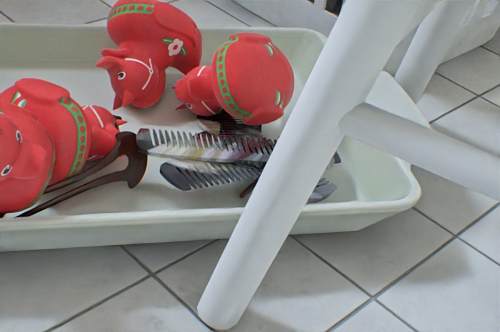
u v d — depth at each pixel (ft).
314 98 1.197
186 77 1.880
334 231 1.748
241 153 1.722
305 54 2.263
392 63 2.400
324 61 1.175
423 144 1.155
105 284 1.531
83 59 2.098
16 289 1.485
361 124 1.191
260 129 1.904
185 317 1.491
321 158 1.249
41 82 1.600
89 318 1.453
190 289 1.554
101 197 1.677
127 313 1.477
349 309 1.575
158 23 1.899
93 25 2.103
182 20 1.933
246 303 1.458
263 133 1.982
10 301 1.459
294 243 1.717
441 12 1.892
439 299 1.639
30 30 2.056
